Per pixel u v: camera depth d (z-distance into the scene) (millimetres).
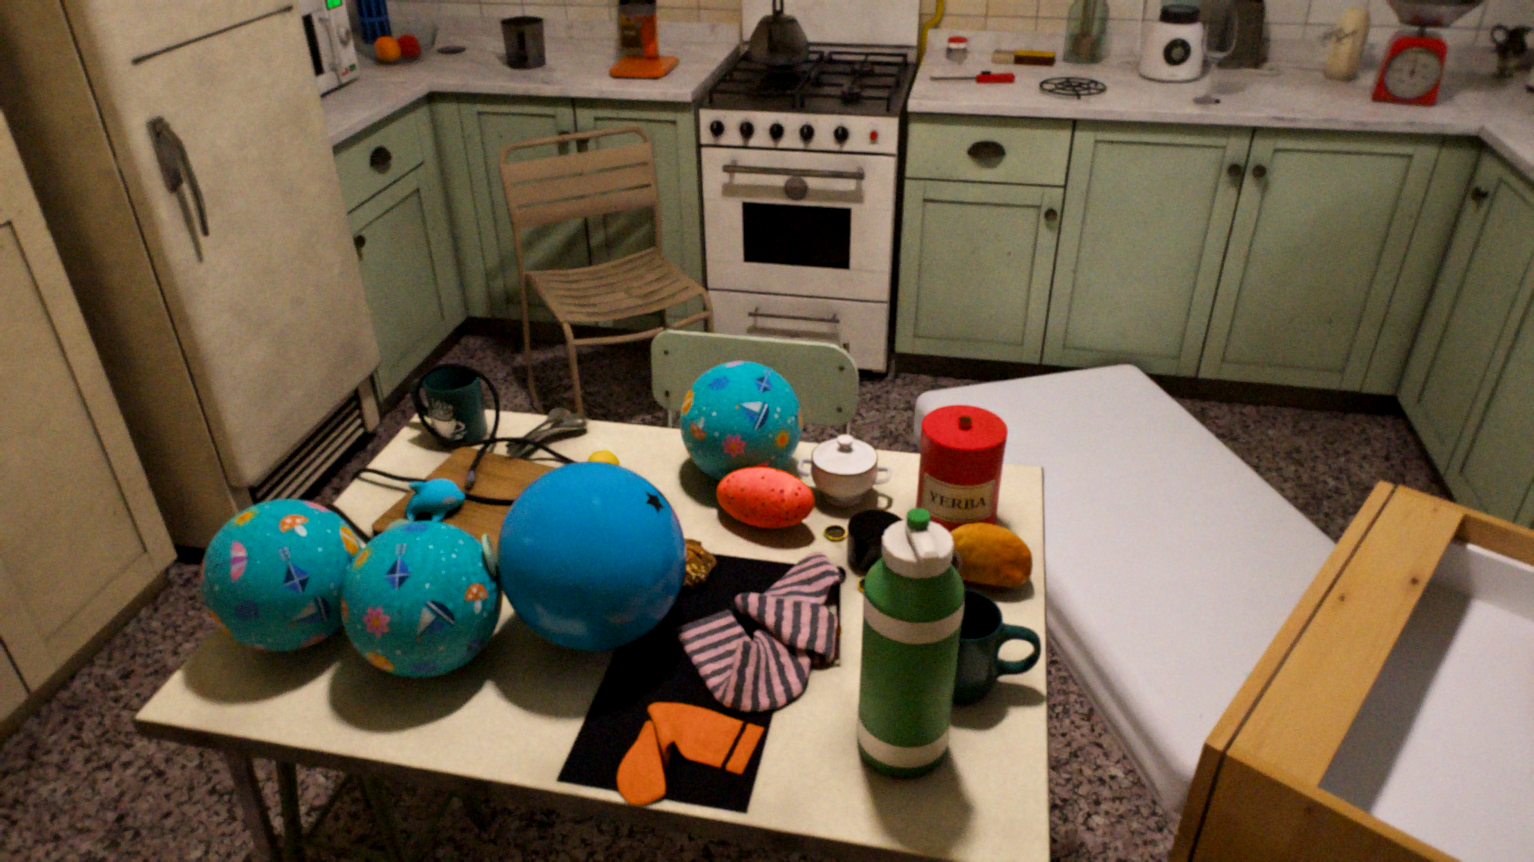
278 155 2395
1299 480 2839
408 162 3081
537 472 1554
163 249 2119
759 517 1416
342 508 1517
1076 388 2976
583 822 1960
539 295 2886
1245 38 3075
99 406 2235
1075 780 2021
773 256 3460
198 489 2461
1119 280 3010
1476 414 2520
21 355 2048
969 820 1055
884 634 1003
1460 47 3011
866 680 1060
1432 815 1105
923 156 2935
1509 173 2479
